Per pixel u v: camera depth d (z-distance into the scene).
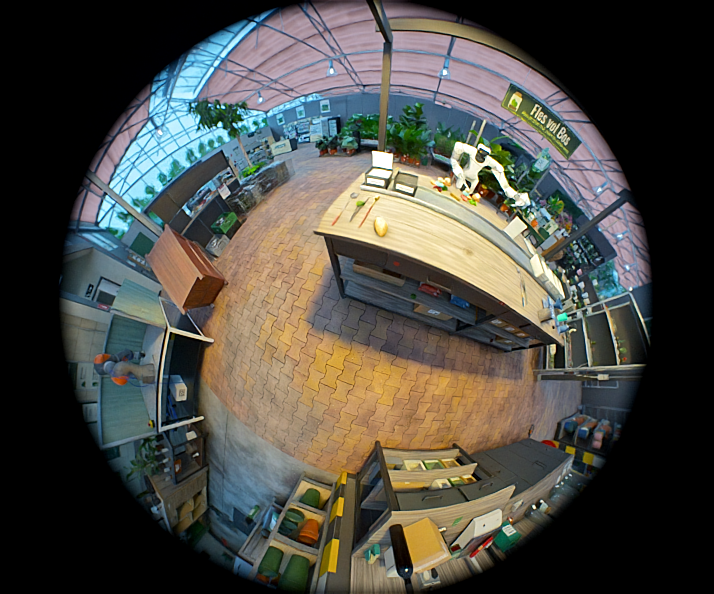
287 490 0.543
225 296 1.526
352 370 1.241
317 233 0.629
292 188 2.421
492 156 0.738
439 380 1.158
